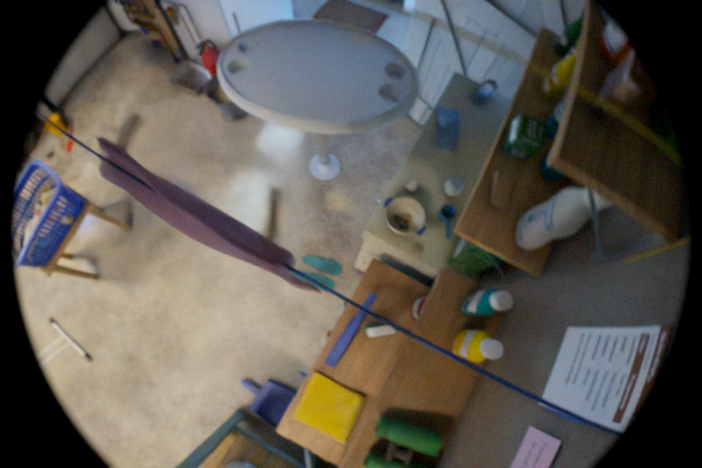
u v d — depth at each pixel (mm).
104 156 335
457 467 562
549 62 871
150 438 1560
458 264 1008
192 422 1608
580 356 430
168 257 1873
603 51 414
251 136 2146
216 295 1824
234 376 1698
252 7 1631
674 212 347
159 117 2164
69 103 2184
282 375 1715
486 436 542
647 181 357
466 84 1282
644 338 330
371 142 2178
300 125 1156
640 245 417
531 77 845
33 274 1775
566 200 540
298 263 1905
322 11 2533
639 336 340
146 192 352
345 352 1044
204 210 293
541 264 680
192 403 1639
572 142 365
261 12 1684
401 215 1084
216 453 1376
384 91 1252
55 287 1766
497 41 1308
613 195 355
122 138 328
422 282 1338
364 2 2615
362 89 1206
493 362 675
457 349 675
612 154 365
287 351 1755
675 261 334
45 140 2077
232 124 2169
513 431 481
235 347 1745
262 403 1662
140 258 1860
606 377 360
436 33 1549
